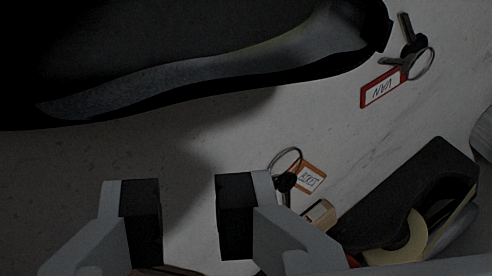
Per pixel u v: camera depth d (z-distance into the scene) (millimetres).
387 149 506
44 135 278
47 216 312
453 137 579
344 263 120
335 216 486
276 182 421
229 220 139
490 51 513
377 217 519
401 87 455
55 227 321
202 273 447
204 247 426
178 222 388
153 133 323
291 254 122
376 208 524
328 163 459
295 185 443
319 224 476
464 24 455
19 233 307
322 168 458
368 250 524
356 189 517
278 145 402
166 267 405
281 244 132
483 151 594
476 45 489
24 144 274
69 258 121
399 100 466
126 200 140
